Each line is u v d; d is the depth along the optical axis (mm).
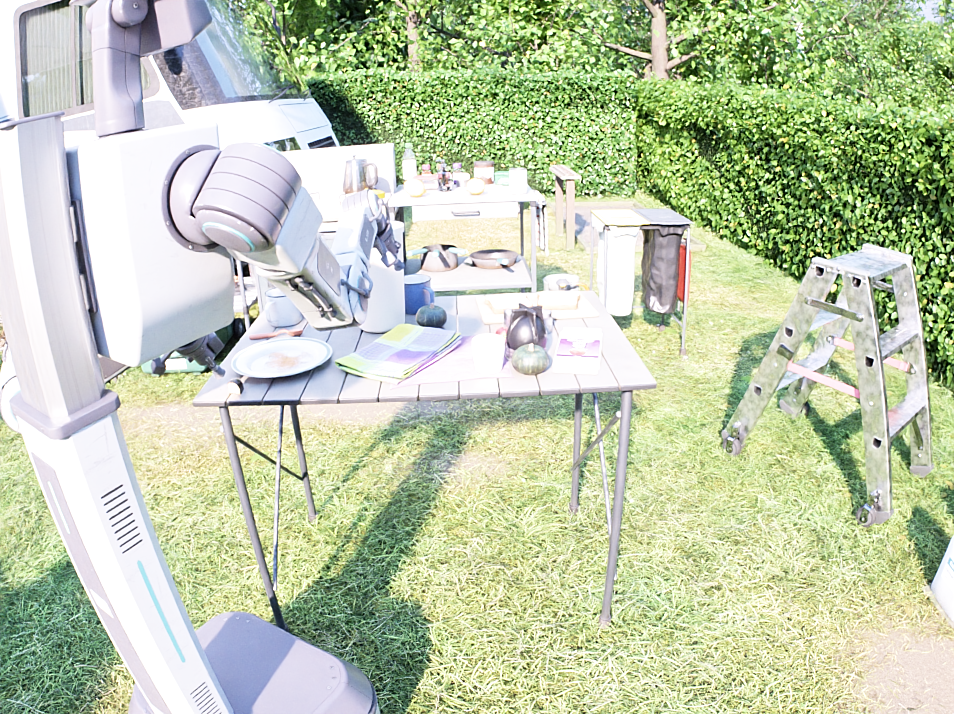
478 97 6873
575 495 1931
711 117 4937
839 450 2125
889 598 1397
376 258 1433
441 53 9535
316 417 2616
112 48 659
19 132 536
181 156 668
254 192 629
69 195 642
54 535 1753
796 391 2361
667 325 3484
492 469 2219
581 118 6955
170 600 792
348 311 929
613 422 1328
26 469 2147
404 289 1609
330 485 2143
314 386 1244
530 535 1865
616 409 2596
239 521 1927
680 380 2821
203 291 735
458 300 1723
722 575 1624
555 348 1387
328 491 2092
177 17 689
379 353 1353
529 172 7170
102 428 683
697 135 5584
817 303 1802
